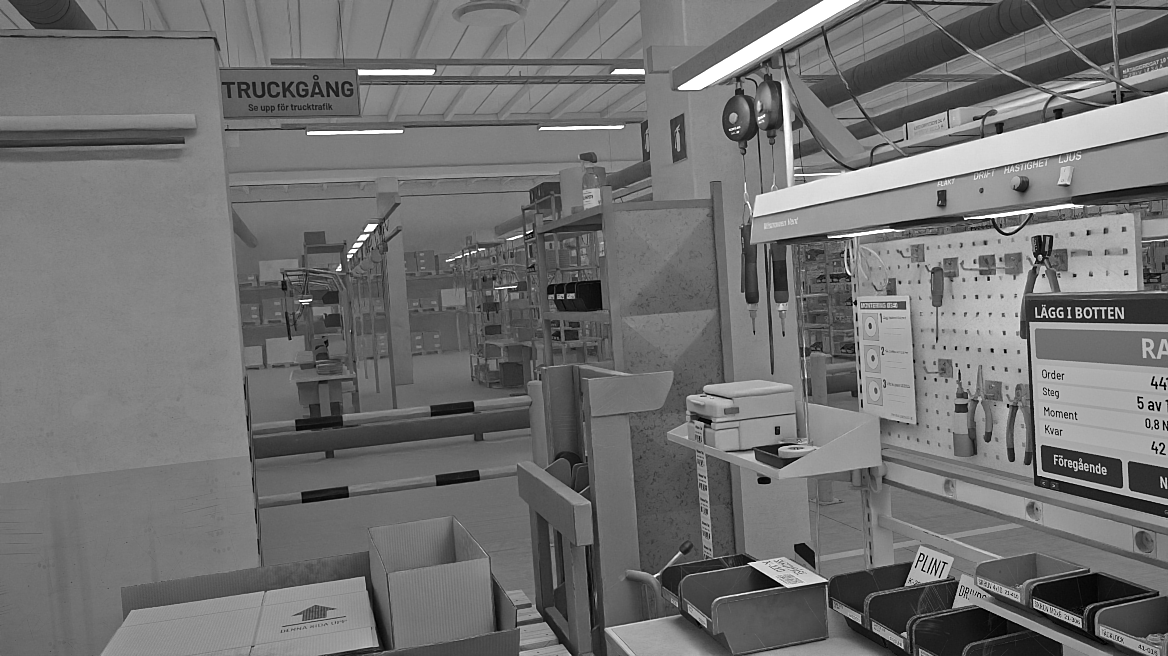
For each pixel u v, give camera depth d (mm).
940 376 2111
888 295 2279
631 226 3361
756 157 3969
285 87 5365
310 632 2352
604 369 2720
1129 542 1648
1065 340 1481
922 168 1482
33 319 3870
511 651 2184
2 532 3852
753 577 2227
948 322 2072
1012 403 1845
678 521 3437
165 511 4029
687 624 2248
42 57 3860
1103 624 1525
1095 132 1155
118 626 3985
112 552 3972
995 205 1312
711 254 3455
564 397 2908
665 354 3402
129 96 3957
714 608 2008
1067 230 1729
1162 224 1553
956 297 2040
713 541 3477
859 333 2367
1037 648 1751
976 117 1867
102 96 3927
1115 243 1629
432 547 2874
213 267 4066
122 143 3897
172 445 4033
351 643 2256
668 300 3408
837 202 1716
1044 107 1616
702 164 3899
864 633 2082
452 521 2892
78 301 3917
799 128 3877
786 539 4047
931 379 2146
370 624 2380
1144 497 1362
